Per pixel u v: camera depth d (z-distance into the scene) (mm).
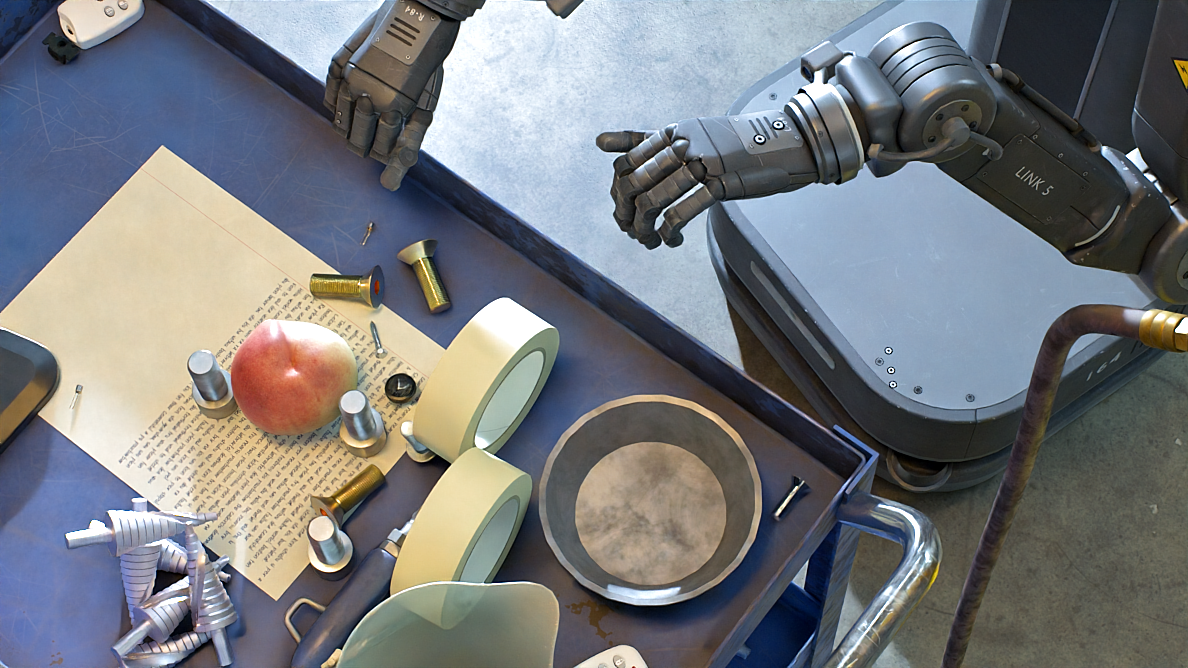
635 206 1387
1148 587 2333
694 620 1478
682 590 1449
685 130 1376
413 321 1571
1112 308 1367
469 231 1599
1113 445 2398
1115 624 2318
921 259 2218
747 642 1826
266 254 1595
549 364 1519
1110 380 2313
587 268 1524
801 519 1505
